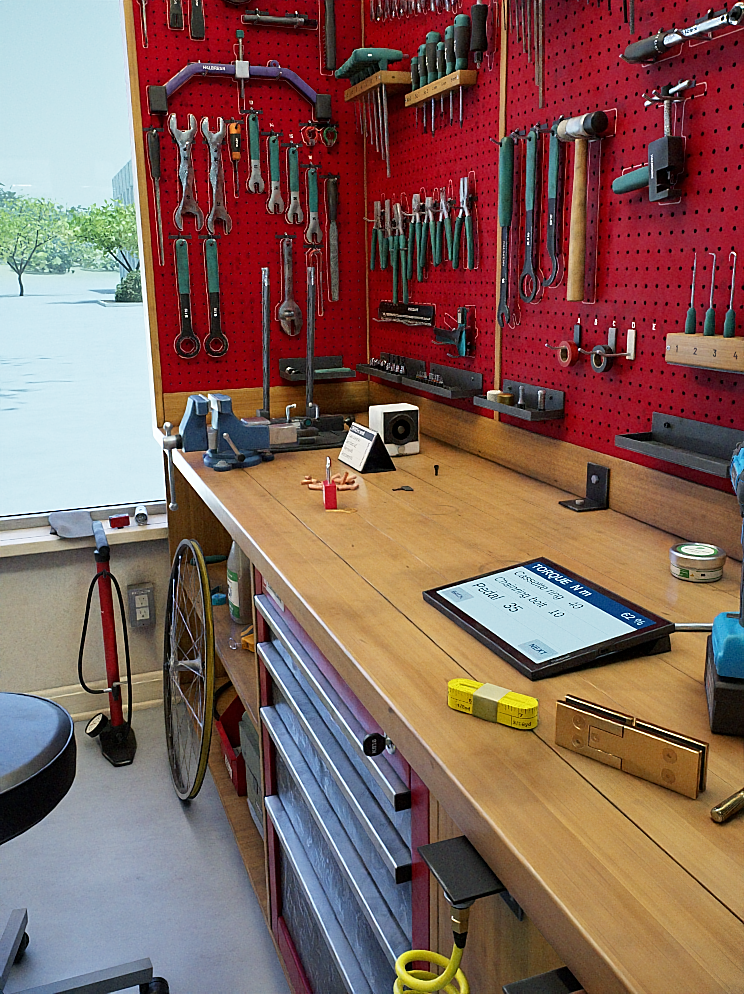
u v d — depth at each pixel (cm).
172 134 224.1
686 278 129.2
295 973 150.3
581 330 155.1
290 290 241.0
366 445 182.9
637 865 62.3
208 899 188.0
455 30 179.4
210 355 239.4
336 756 112.4
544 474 170.6
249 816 200.7
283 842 142.2
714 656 80.3
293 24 226.4
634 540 134.7
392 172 225.7
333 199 238.2
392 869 92.5
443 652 96.9
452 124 192.6
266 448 192.3
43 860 201.6
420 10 198.7
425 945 89.6
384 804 99.8
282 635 129.0
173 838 208.2
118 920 182.6
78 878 195.4
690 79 124.7
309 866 135.7
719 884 60.3
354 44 234.6
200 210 229.2
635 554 128.2
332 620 106.2
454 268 194.1
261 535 140.6
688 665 92.8
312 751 127.9
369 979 112.3
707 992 51.6
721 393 124.9
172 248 230.1
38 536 250.1
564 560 126.2
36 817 128.3
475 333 192.2
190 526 255.2
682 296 130.4
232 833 209.6
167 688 250.8
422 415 222.3
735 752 76.4
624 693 87.0
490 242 182.1
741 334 120.4
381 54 205.1
